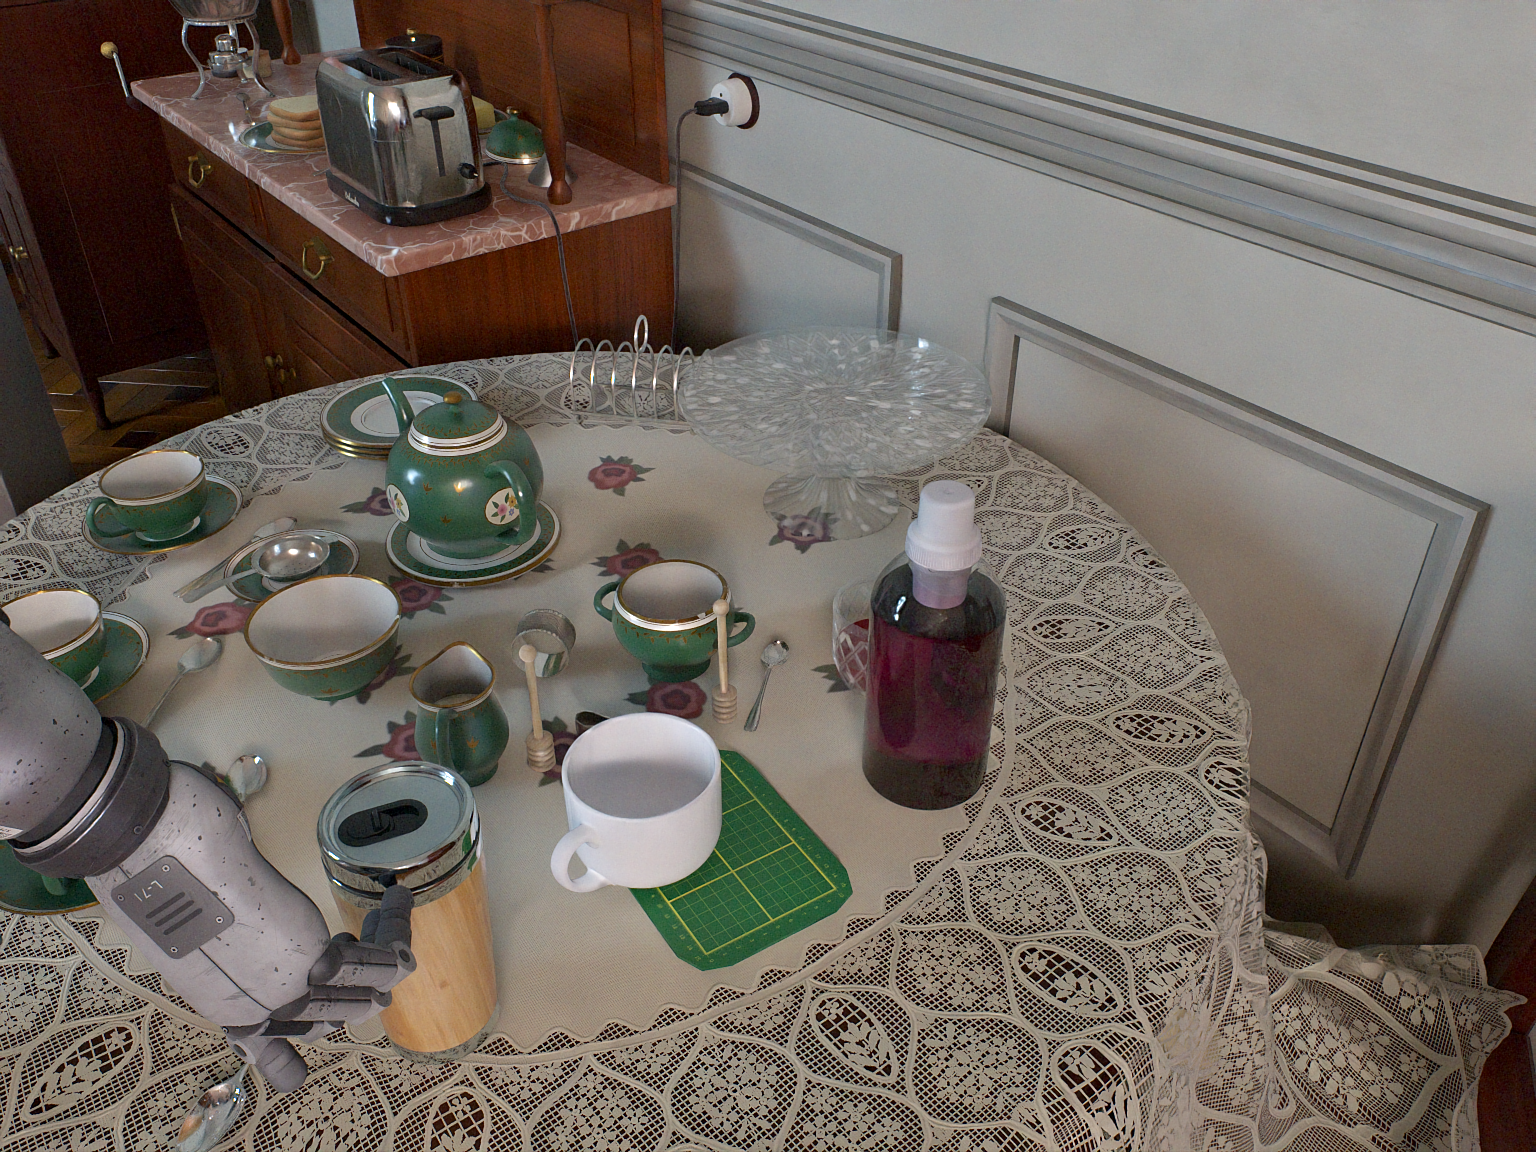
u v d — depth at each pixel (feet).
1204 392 4.255
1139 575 3.852
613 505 4.184
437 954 2.300
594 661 3.523
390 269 5.393
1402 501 3.850
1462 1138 3.420
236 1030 1.824
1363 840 4.399
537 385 4.883
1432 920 4.325
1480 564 3.750
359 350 6.102
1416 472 3.808
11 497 6.434
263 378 7.595
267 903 1.755
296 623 3.494
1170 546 4.666
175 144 7.630
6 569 3.881
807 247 5.739
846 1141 2.351
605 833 2.706
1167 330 4.342
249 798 3.097
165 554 3.964
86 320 9.314
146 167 9.087
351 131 5.561
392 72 5.538
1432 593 3.853
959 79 4.565
